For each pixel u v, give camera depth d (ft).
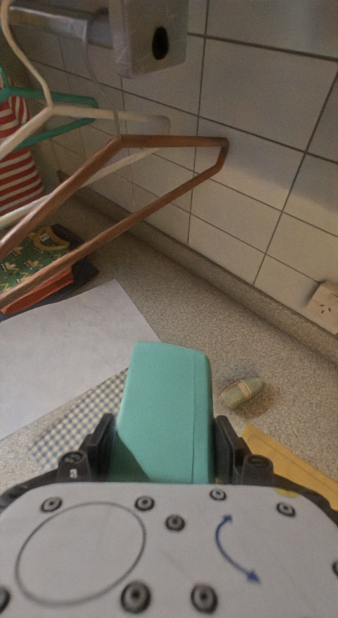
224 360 1.970
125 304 2.268
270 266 1.856
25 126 1.002
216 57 1.306
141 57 0.586
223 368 1.933
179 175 1.927
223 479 0.429
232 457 0.401
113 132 2.127
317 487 1.493
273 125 1.312
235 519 0.236
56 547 0.203
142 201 2.412
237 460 0.397
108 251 2.656
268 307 2.064
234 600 0.166
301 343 2.051
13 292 0.895
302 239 1.570
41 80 0.958
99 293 2.340
